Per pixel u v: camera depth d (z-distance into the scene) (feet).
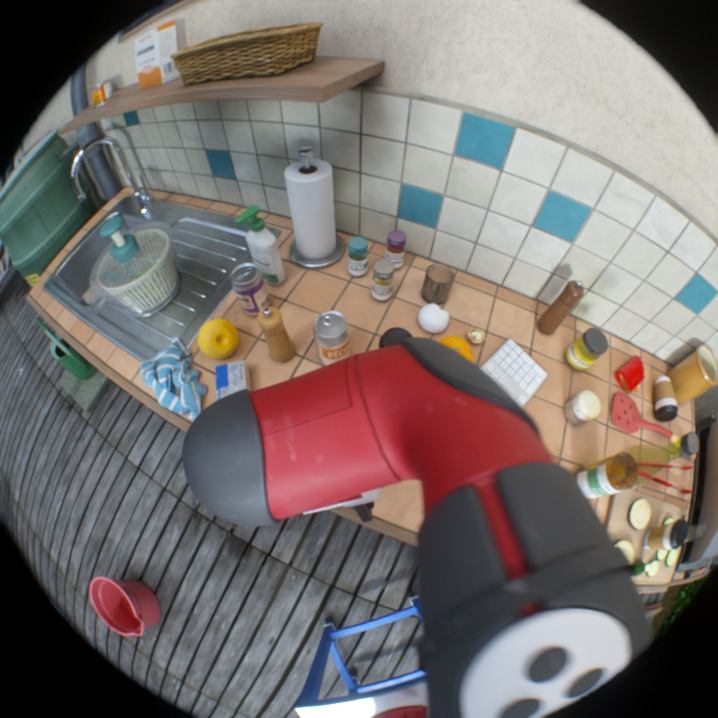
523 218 1.985
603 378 2.177
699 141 0.845
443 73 1.460
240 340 2.225
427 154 1.897
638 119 1.094
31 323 5.650
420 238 2.529
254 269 2.077
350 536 4.137
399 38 1.341
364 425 0.531
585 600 0.190
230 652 3.075
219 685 2.657
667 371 2.234
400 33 1.309
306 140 2.121
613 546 0.235
